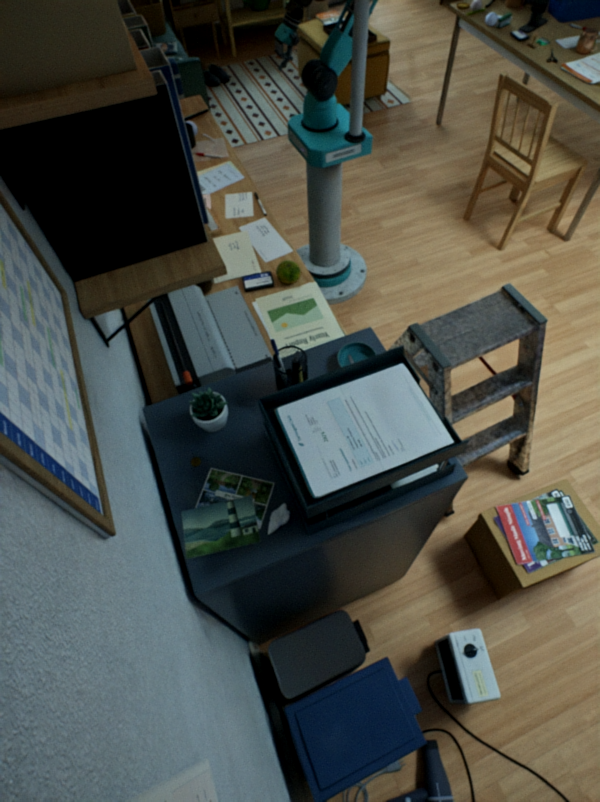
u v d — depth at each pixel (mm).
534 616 1826
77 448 595
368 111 3807
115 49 661
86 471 596
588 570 1909
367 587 1731
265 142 3618
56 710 352
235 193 1891
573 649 1764
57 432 545
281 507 986
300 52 3838
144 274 989
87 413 677
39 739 321
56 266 890
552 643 1776
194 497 1042
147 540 803
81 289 972
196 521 1011
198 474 1070
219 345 1380
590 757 1600
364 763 1264
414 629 1814
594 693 1691
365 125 3705
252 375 1210
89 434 658
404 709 1329
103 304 948
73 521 514
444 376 1544
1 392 439
